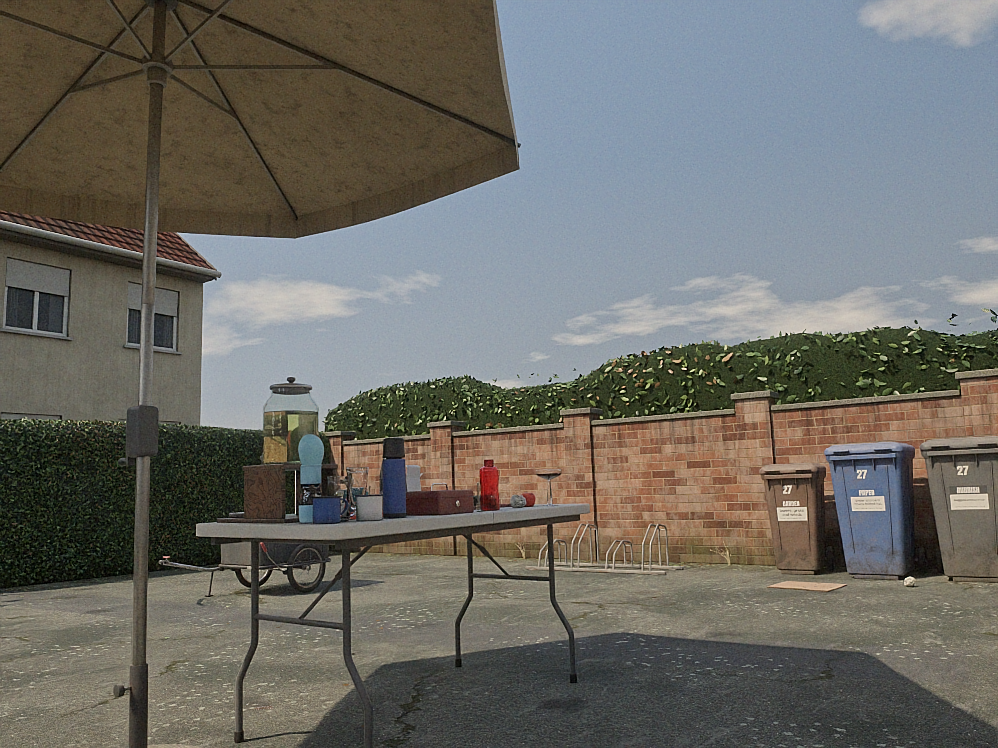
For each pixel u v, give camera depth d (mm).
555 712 2760
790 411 7010
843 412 6745
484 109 2675
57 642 4323
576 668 3403
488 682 3213
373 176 3191
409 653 3823
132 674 2098
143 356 2224
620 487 7921
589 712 2745
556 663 3511
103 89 2730
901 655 3385
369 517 2330
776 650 3596
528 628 4383
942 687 2856
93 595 6344
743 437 7197
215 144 3075
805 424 6923
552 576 3261
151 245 2274
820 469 6273
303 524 2243
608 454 8035
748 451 7158
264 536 2303
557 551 8277
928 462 5594
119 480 7924
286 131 2998
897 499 5696
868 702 2718
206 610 5396
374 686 3204
